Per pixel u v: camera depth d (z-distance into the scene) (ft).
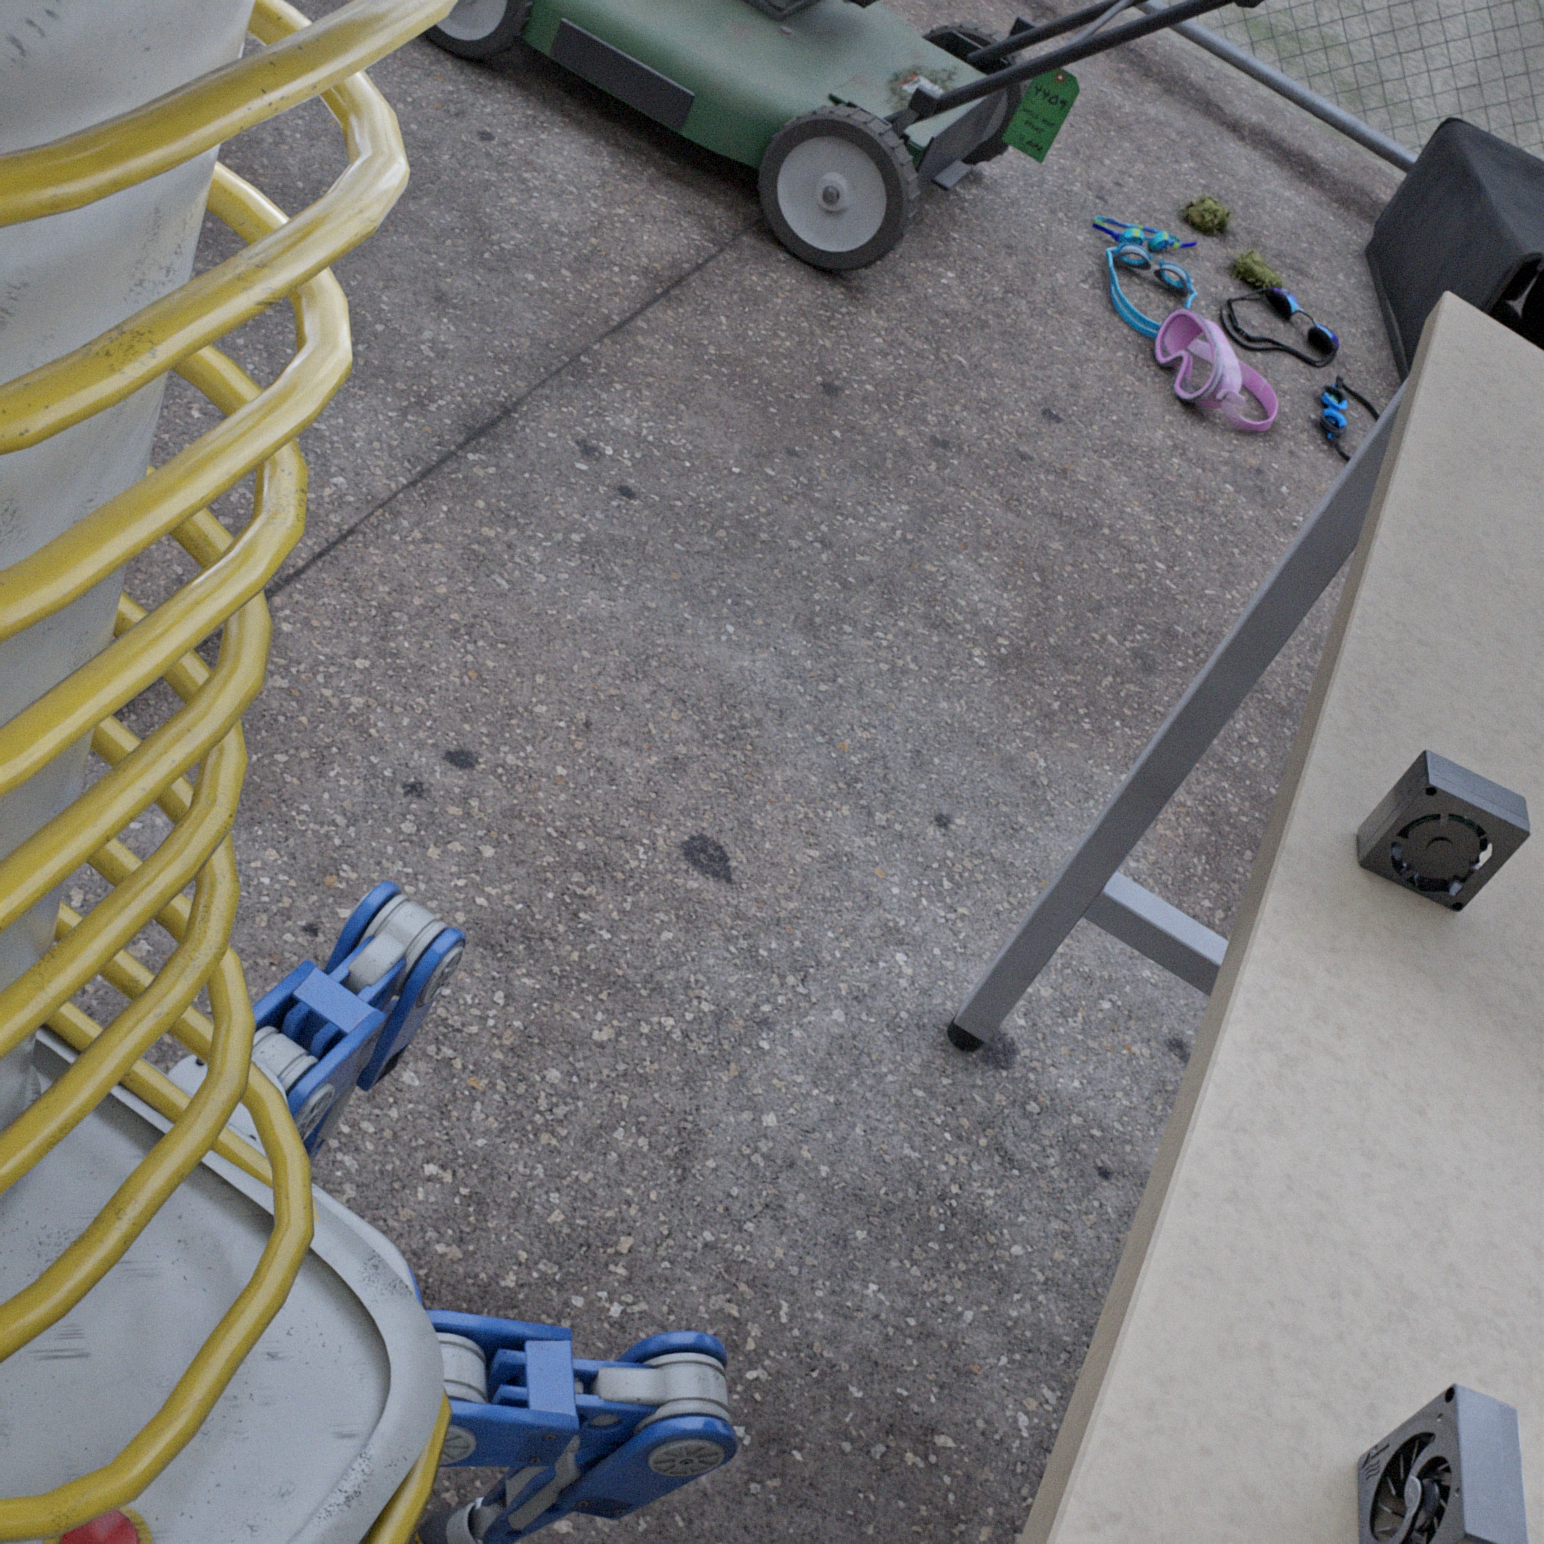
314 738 5.111
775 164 7.744
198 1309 2.918
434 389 6.376
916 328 7.921
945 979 5.389
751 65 7.779
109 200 1.669
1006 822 5.957
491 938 4.877
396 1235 4.200
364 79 1.947
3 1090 2.725
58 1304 2.387
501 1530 3.527
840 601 6.414
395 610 5.570
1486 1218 1.962
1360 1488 1.653
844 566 6.560
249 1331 2.680
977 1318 4.635
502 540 5.969
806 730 5.896
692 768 5.588
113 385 1.564
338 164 7.131
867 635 6.342
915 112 7.597
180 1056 4.298
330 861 4.848
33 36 1.445
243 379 2.245
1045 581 6.973
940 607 6.609
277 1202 2.827
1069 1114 5.214
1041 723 6.375
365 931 3.706
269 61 1.525
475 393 6.446
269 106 1.515
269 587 5.438
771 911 5.315
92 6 1.480
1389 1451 1.635
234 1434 2.804
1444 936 2.271
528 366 6.672
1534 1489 1.732
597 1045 4.772
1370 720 2.538
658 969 5.017
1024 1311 4.701
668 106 7.791
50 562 1.698
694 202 7.956
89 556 1.725
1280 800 2.430
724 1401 3.284
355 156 1.882
